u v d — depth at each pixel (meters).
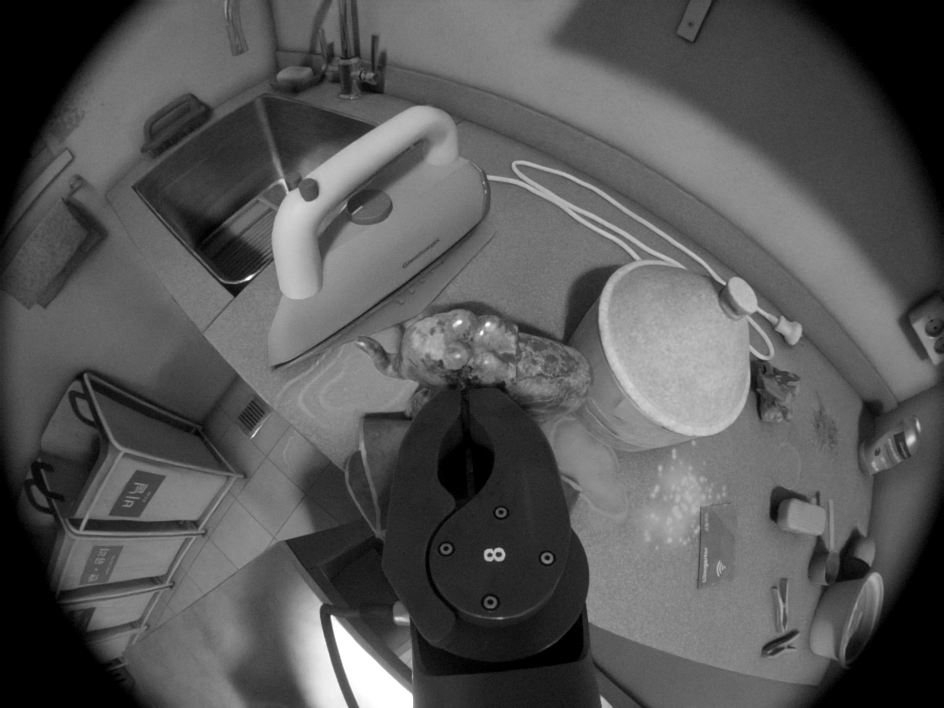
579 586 0.093
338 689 0.184
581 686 0.066
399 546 0.096
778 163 0.273
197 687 0.146
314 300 0.252
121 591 0.478
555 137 0.436
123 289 0.523
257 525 0.906
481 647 0.078
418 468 0.124
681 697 0.370
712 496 0.279
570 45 0.317
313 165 0.633
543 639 0.079
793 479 0.292
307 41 0.479
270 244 0.609
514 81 0.403
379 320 0.315
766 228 0.347
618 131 0.386
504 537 0.099
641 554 0.251
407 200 0.278
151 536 0.591
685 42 0.237
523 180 0.432
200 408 0.973
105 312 0.495
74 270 0.373
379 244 0.268
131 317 0.577
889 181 0.167
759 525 0.267
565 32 0.305
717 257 0.423
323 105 0.489
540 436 0.138
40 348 0.333
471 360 0.180
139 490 0.529
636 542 0.256
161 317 0.673
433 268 0.337
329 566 0.722
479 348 0.187
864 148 0.171
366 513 0.250
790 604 0.223
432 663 0.100
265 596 0.211
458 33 0.370
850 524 0.266
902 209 0.170
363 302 0.291
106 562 0.430
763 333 0.372
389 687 0.192
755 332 0.377
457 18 0.348
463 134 0.469
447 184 0.297
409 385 0.296
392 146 0.224
